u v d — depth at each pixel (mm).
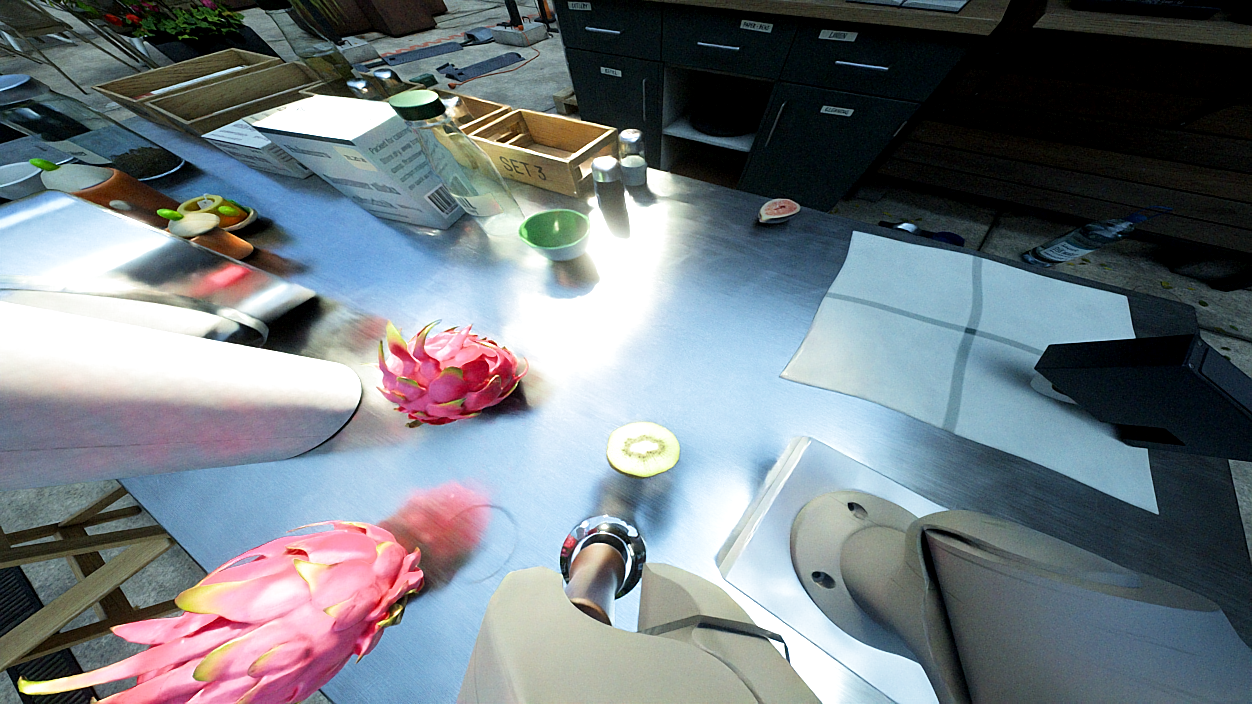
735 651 72
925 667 116
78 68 3079
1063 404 245
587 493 220
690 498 217
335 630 137
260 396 193
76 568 779
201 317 228
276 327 303
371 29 3536
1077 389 218
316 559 150
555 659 65
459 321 302
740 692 60
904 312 295
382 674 174
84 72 3016
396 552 172
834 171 1154
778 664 69
